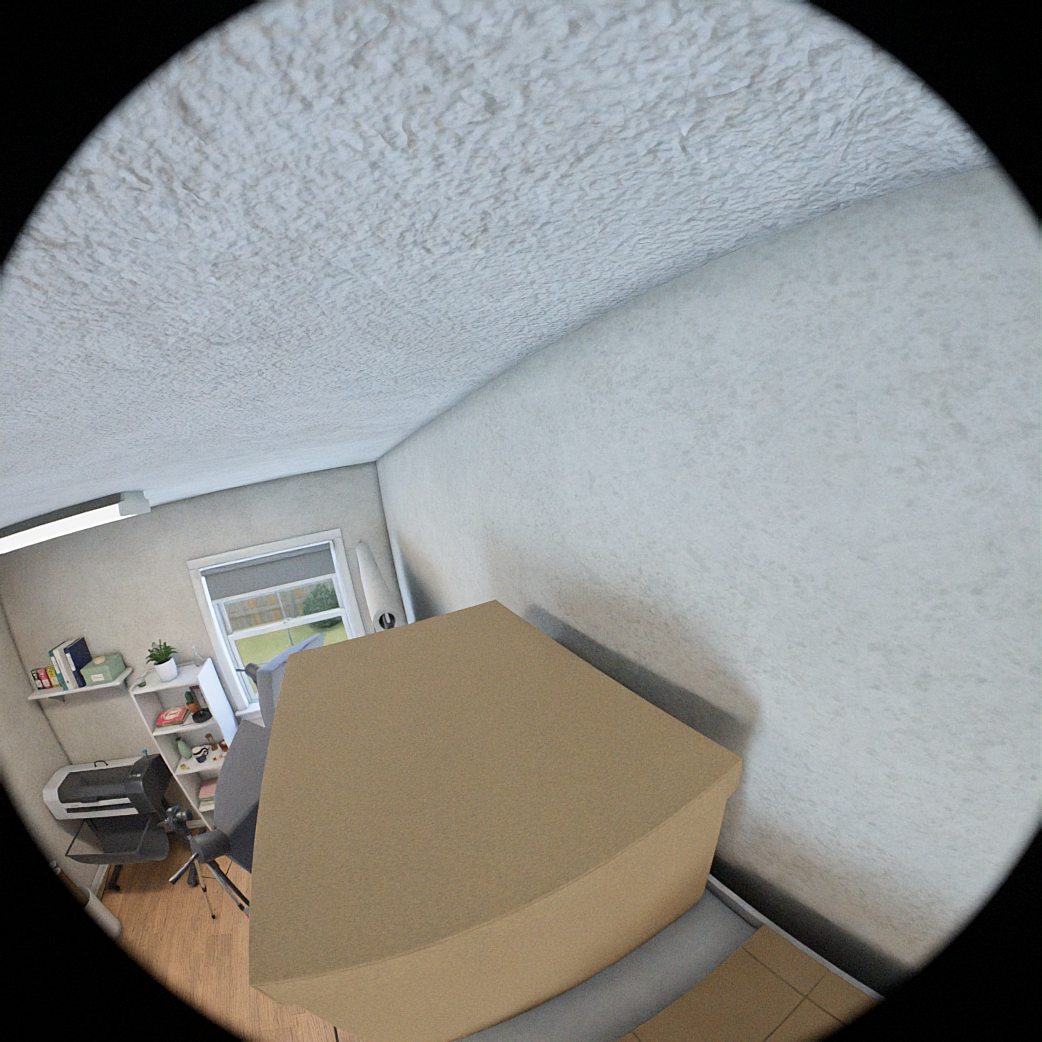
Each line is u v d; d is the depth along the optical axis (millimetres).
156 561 1842
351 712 334
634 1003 168
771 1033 94
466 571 913
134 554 1757
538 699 336
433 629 522
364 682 391
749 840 264
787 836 226
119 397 220
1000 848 74
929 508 136
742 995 134
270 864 156
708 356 243
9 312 63
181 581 1938
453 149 103
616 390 338
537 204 149
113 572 1678
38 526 608
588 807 207
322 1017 95
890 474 153
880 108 56
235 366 265
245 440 623
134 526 1748
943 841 110
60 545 1446
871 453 160
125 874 1206
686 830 200
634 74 70
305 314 217
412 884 156
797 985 124
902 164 79
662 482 313
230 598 2109
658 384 292
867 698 174
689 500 290
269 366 293
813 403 185
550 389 434
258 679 1760
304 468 1815
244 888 1498
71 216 51
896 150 73
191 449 548
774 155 101
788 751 230
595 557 424
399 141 93
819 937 177
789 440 205
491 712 324
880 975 110
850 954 144
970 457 112
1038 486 82
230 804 851
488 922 134
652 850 185
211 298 154
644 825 185
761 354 207
